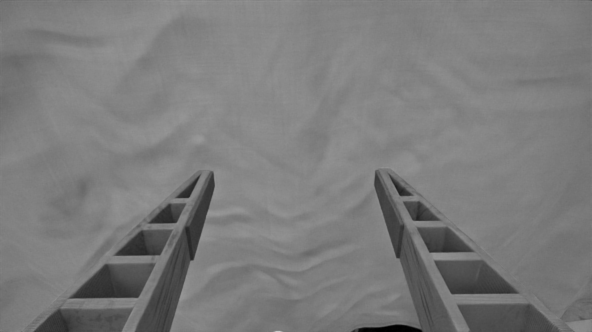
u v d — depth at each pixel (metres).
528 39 0.315
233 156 0.360
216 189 0.383
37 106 0.314
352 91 0.336
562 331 0.074
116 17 0.268
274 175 0.368
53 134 0.332
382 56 0.325
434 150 0.393
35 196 0.351
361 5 0.292
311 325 0.548
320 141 0.357
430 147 0.390
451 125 0.374
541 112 0.358
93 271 0.091
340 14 0.292
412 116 0.368
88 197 0.381
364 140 0.375
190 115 0.329
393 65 0.334
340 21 0.295
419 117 0.368
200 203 0.123
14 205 0.351
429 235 0.109
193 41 0.291
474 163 0.398
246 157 0.360
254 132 0.341
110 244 0.425
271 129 0.335
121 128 0.322
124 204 0.392
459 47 0.324
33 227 0.370
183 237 0.108
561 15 0.302
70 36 0.276
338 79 0.325
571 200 0.471
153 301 0.085
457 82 0.345
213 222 0.409
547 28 0.308
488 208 0.434
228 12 0.277
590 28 0.312
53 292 0.457
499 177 0.406
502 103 0.352
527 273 0.564
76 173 0.361
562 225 0.498
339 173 0.391
